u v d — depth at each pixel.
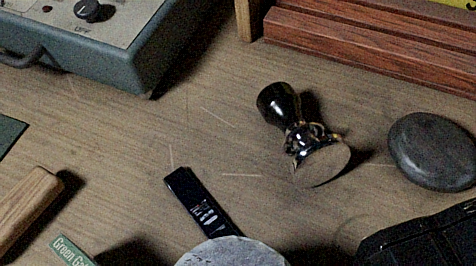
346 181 0.423
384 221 0.398
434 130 0.411
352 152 0.439
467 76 0.437
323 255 0.386
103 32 0.447
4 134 0.482
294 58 0.513
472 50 0.450
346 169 0.430
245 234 0.402
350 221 0.401
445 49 0.452
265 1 0.525
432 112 0.457
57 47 0.474
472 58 0.443
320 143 0.373
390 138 0.419
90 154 0.464
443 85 0.462
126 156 0.459
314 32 0.481
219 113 0.479
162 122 0.479
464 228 0.295
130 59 0.432
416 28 0.471
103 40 0.441
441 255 0.285
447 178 0.388
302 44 0.503
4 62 0.481
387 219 0.399
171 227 0.412
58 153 0.468
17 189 0.414
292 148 0.425
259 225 0.406
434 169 0.391
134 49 0.435
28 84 0.525
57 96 0.511
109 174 0.449
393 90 0.476
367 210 0.405
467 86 0.447
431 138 0.406
